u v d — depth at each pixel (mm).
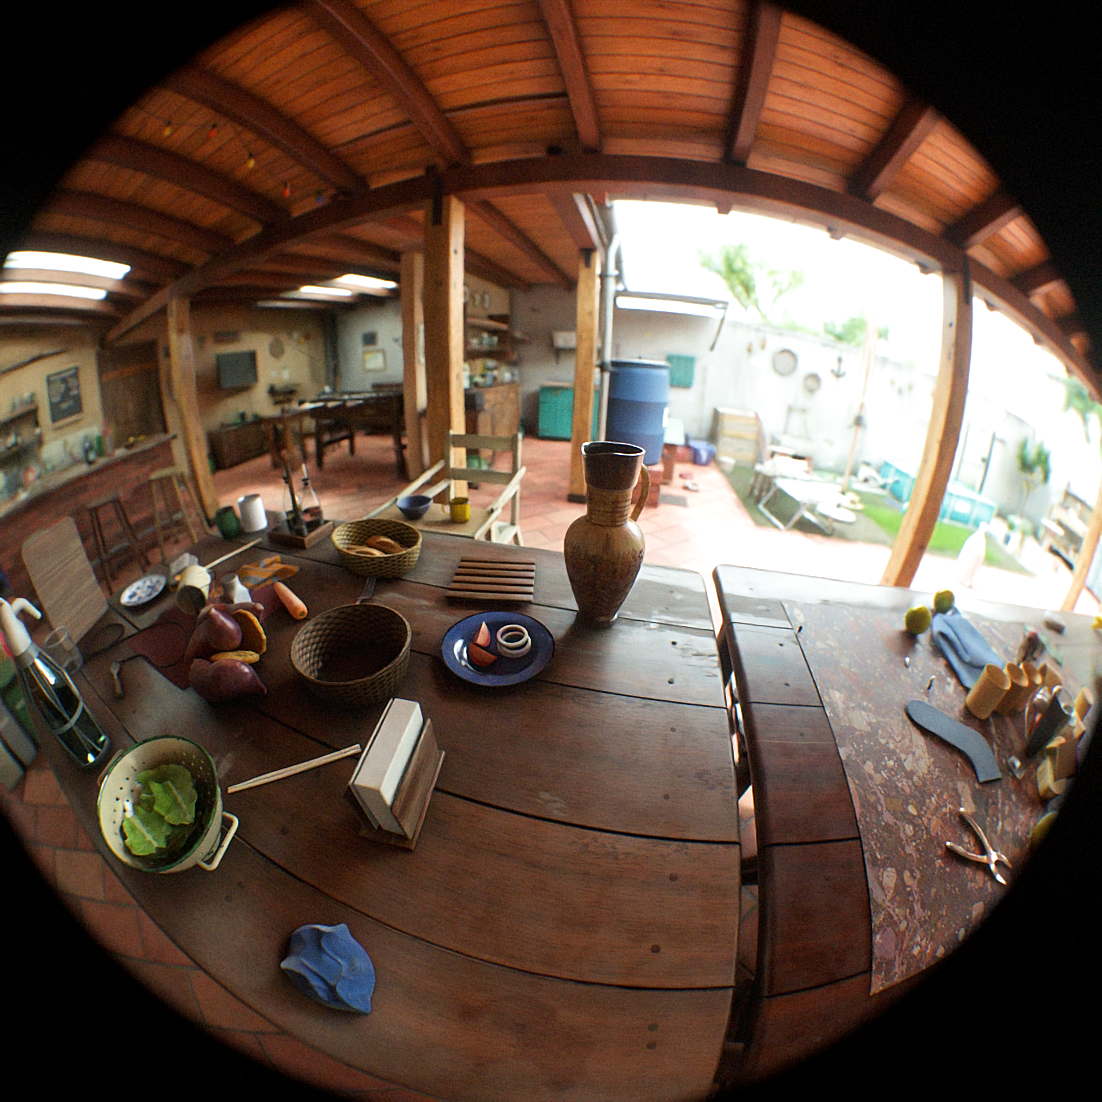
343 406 3941
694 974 209
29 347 1408
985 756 297
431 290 1624
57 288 1217
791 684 563
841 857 279
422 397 3608
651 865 339
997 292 724
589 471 621
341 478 4114
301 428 4954
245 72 429
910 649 591
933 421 1279
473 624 722
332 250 2763
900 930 146
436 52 642
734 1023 357
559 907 300
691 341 5021
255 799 371
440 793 429
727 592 825
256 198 1385
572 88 790
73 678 432
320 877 300
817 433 5008
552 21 447
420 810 392
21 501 1145
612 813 407
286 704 528
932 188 596
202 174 966
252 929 212
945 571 2379
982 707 373
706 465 4858
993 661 465
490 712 556
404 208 1494
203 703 493
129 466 2169
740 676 602
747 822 968
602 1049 140
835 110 532
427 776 420
